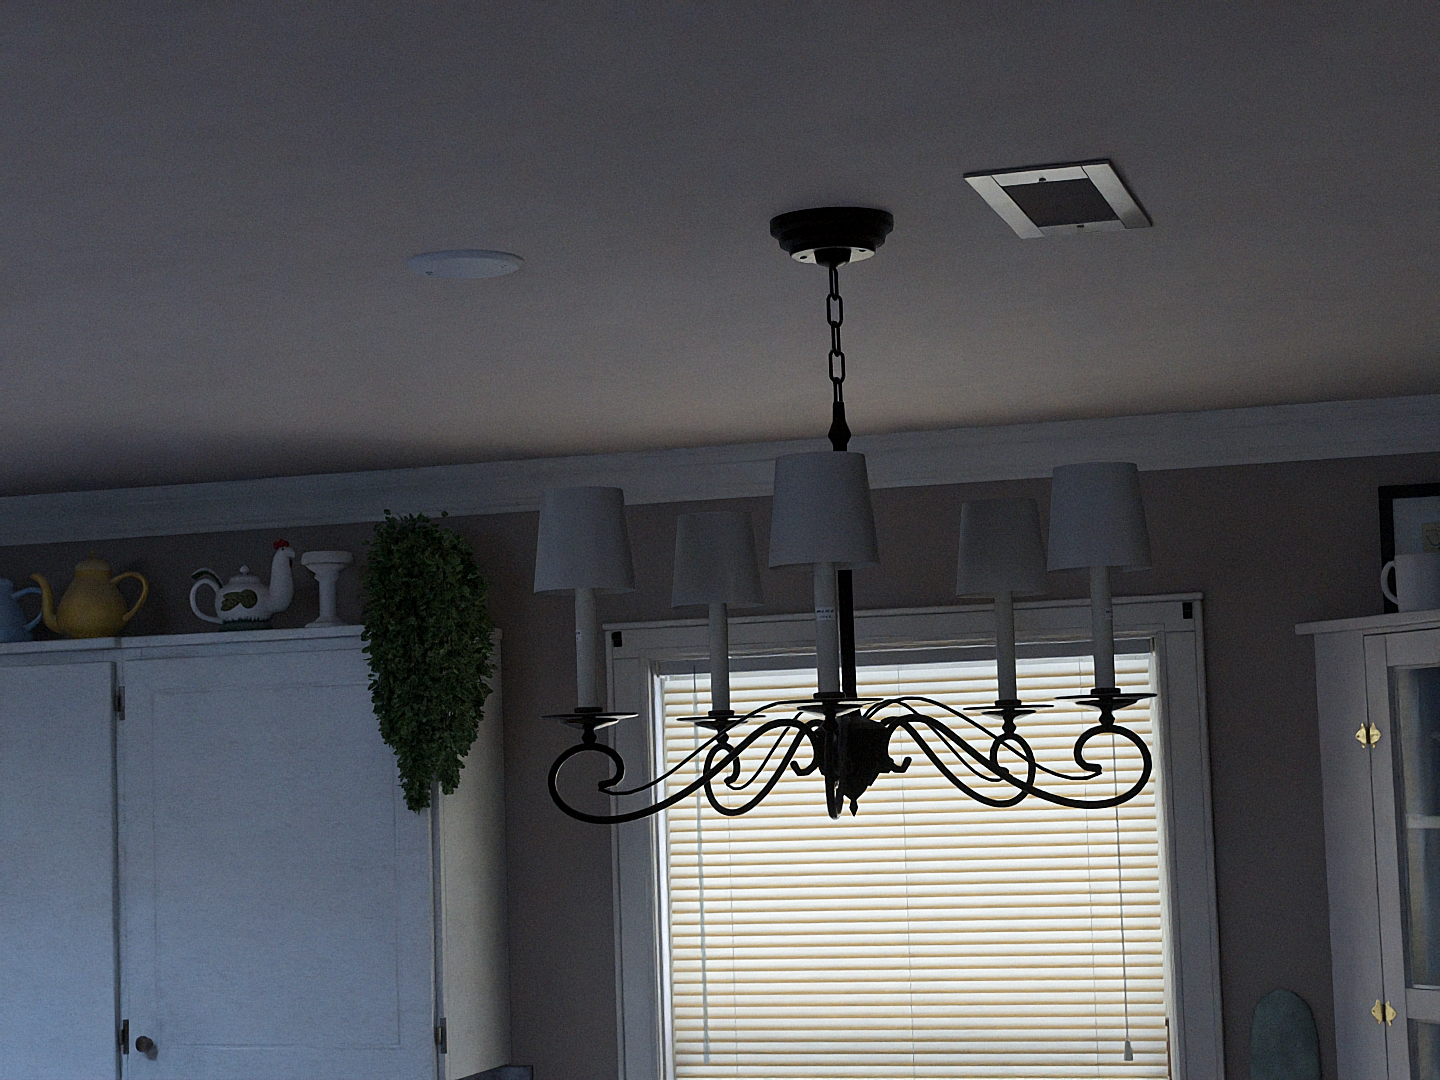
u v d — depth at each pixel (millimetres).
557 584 2632
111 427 4125
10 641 4773
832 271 2754
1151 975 4374
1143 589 4414
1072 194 2681
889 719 2758
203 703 4553
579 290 3112
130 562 4982
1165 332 3555
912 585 4531
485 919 4597
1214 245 2969
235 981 4493
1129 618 4399
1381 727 4166
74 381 3661
